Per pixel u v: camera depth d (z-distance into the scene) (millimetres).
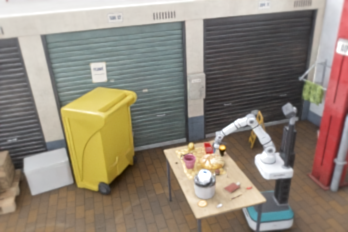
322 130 3941
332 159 3860
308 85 5008
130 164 4779
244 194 2881
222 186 3006
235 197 2840
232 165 3323
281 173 3064
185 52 4683
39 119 4486
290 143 2967
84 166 4155
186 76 4856
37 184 4224
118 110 4119
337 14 4796
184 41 4605
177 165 3378
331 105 3713
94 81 4513
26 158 4379
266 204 3473
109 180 4125
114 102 3996
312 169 4267
